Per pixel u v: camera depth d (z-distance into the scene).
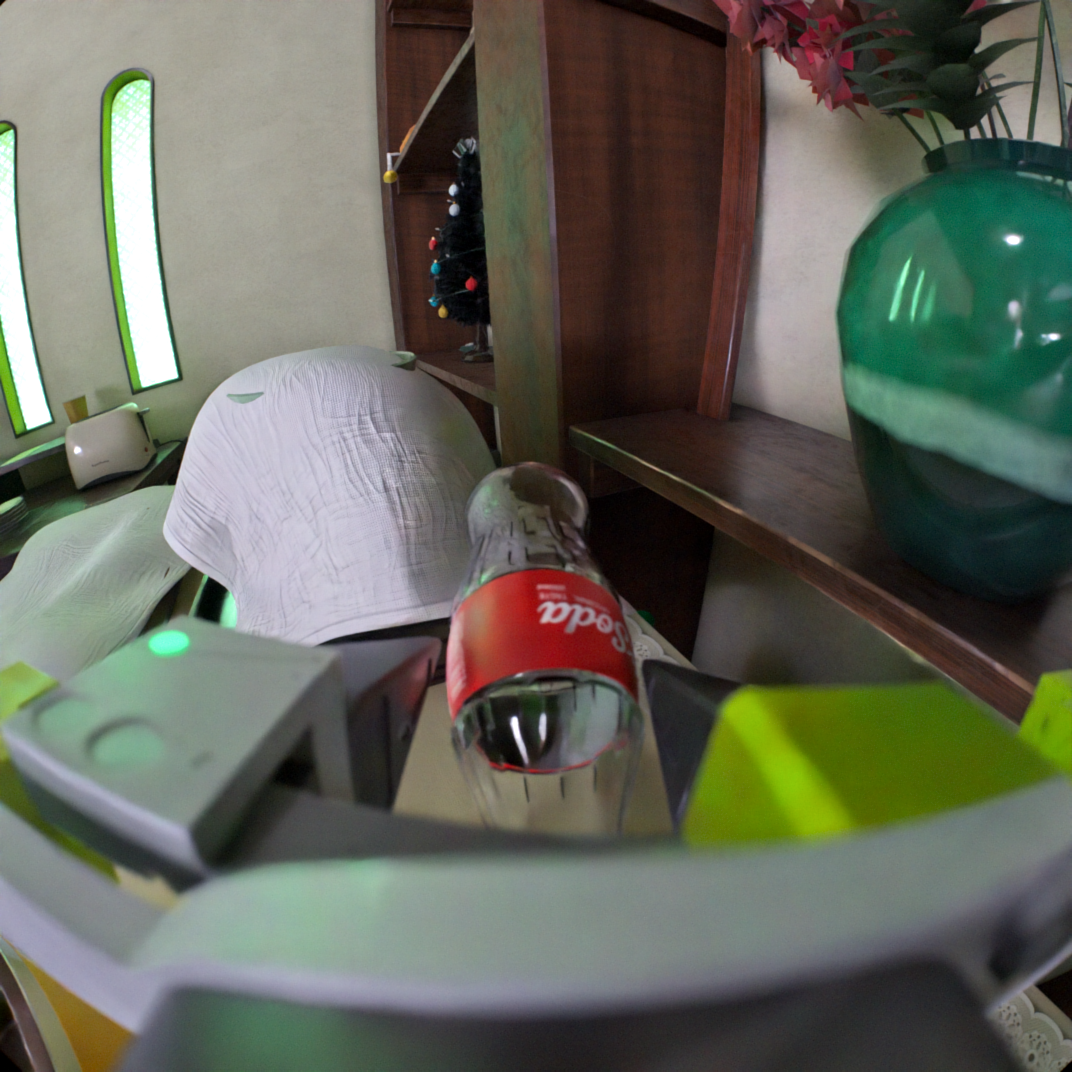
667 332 0.517
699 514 0.347
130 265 0.996
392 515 0.217
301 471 0.223
